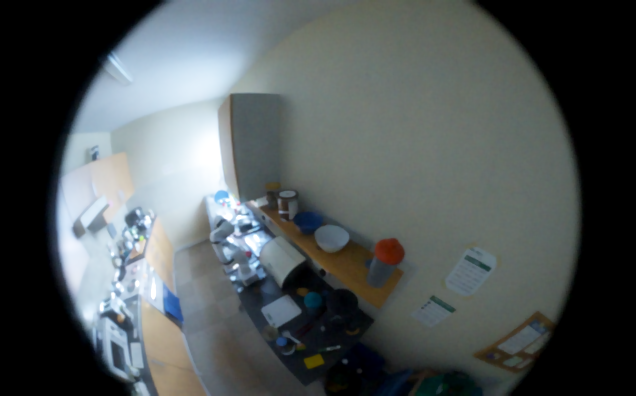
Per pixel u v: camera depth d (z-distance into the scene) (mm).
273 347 609
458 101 218
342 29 309
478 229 288
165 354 385
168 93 723
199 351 855
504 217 209
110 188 513
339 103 511
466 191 299
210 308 1407
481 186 257
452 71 178
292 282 1004
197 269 1893
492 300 238
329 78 485
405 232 502
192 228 2248
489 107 150
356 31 286
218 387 561
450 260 383
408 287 547
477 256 298
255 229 1521
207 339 1032
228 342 1094
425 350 512
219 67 709
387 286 490
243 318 1416
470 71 134
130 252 764
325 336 699
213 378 635
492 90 113
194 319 1188
